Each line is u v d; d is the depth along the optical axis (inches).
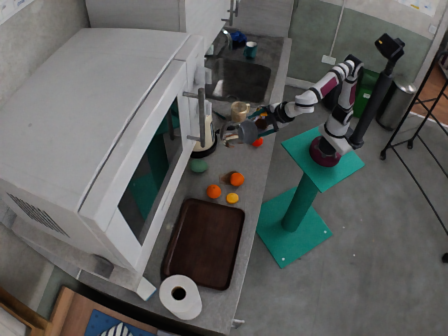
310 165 54.15
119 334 32.41
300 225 82.36
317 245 79.05
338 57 105.08
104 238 14.99
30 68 21.63
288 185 91.40
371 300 68.10
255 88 74.51
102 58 21.00
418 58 91.50
